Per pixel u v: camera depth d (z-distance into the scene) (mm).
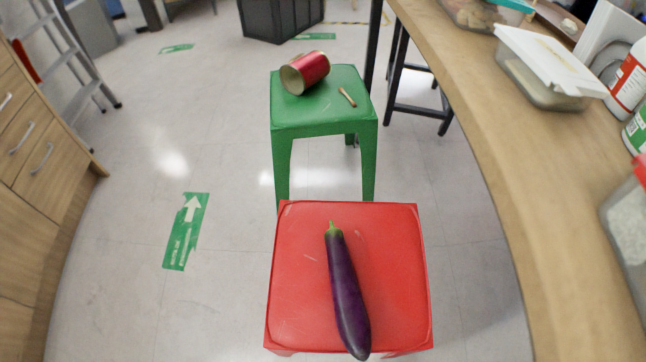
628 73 183
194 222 948
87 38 1775
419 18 338
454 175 1063
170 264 843
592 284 111
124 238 896
